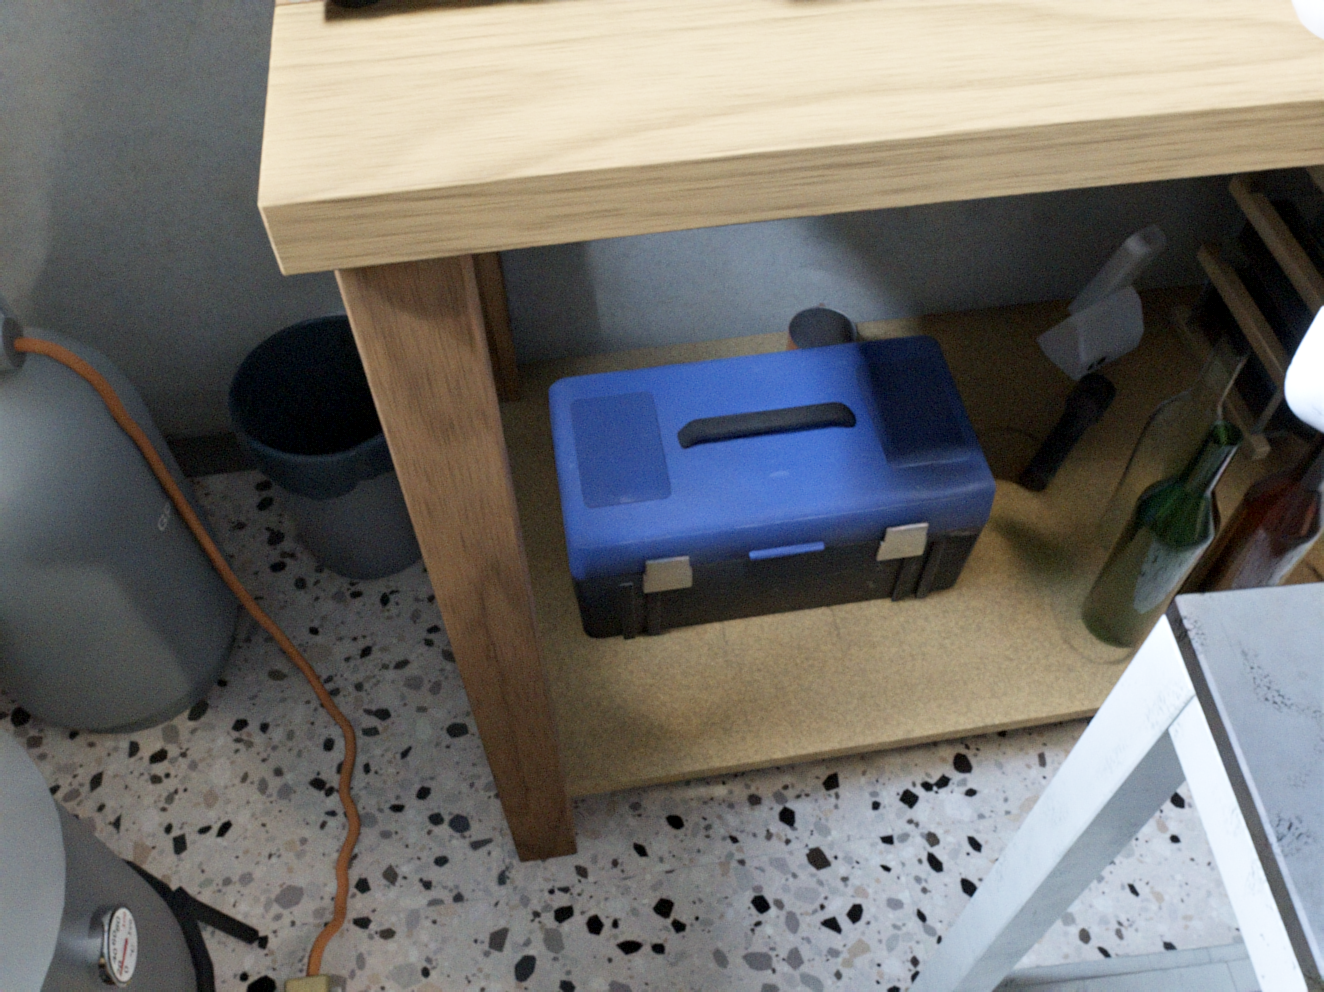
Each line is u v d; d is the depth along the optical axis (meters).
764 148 0.481
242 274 1.248
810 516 1.051
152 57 1.033
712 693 1.139
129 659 1.142
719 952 1.139
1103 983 0.975
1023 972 0.993
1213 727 0.457
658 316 1.399
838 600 1.185
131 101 1.064
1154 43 0.525
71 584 1.029
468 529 0.712
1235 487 1.281
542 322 1.377
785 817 1.219
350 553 1.338
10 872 0.711
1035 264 1.427
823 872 1.185
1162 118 0.498
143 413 1.078
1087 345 1.342
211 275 1.243
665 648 1.169
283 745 1.271
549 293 1.342
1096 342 1.348
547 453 1.316
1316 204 1.416
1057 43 0.524
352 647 1.342
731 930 1.151
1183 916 1.153
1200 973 0.978
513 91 0.505
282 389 1.313
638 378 1.141
